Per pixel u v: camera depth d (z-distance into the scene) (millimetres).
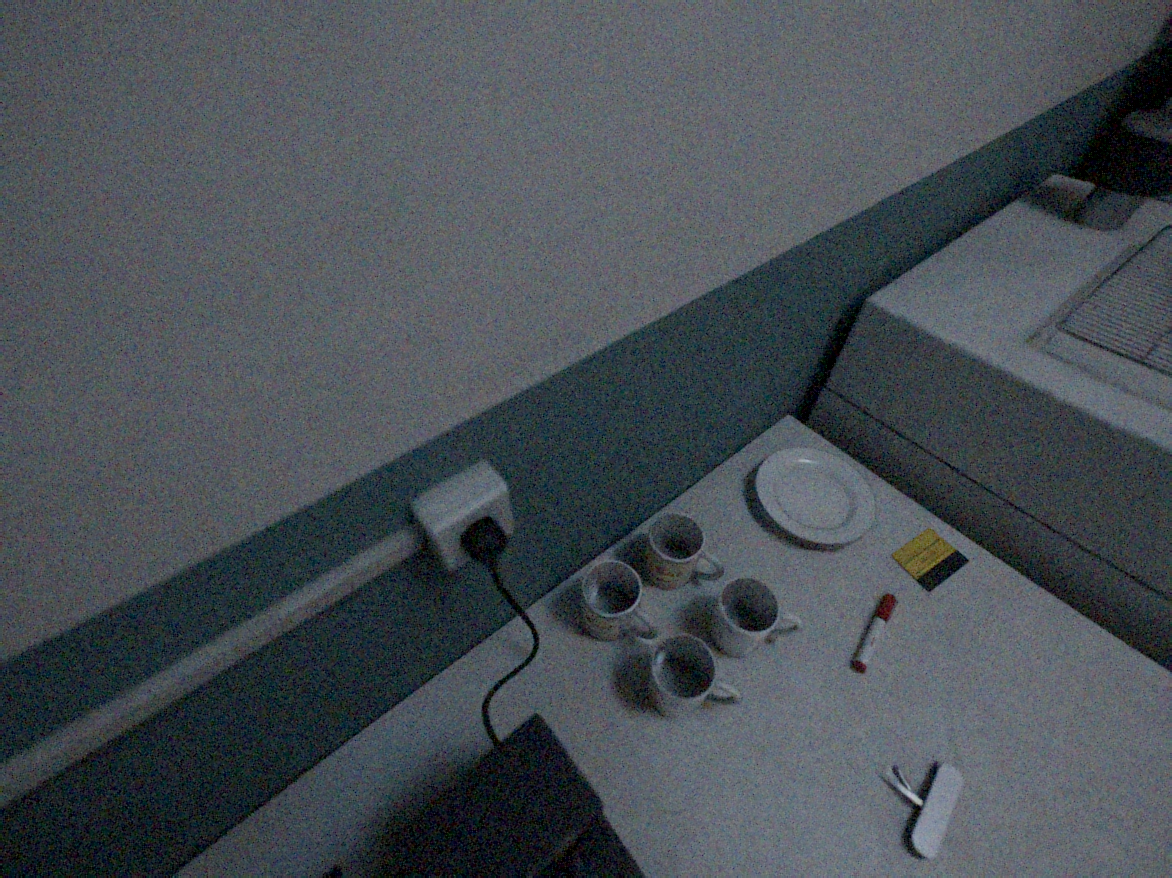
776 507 885
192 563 371
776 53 442
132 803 486
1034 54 789
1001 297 885
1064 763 683
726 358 733
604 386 576
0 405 254
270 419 343
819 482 935
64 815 442
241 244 274
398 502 472
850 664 751
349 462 407
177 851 582
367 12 252
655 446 755
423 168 310
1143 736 707
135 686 403
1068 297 887
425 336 383
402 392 400
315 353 336
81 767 422
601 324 508
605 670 739
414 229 329
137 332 268
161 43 218
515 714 700
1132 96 1314
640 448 727
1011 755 686
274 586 435
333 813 628
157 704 409
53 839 451
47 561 309
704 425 827
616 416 632
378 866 598
